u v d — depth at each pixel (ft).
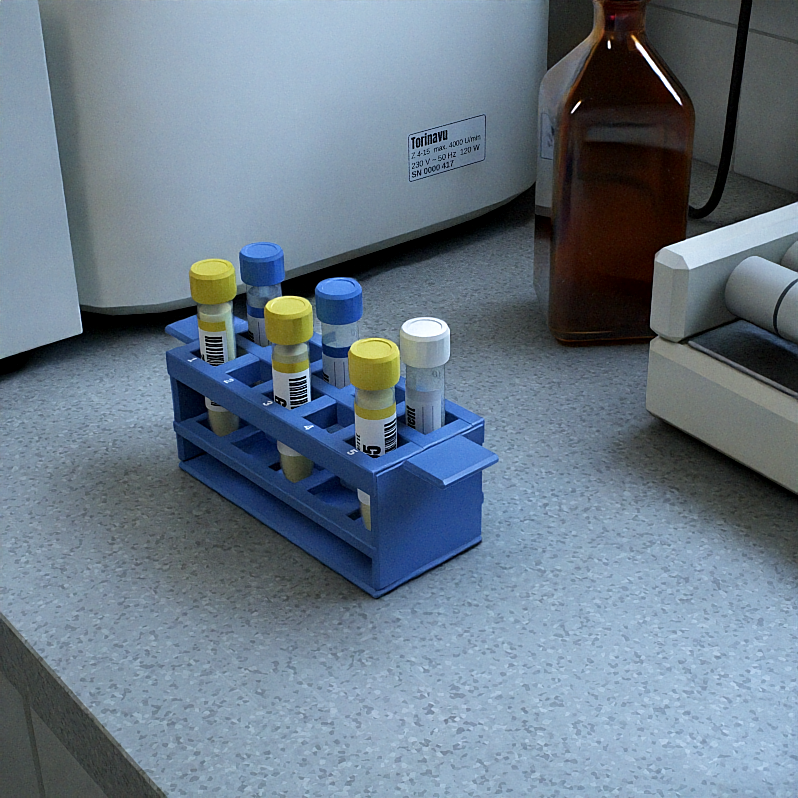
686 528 2.126
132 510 2.194
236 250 2.666
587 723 1.770
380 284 2.879
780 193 3.259
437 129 2.844
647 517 2.153
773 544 2.087
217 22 2.464
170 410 2.457
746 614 1.949
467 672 1.856
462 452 1.931
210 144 2.549
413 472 1.905
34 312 2.530
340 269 2.945
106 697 1.827
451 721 1.777
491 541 2.107
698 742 1.738
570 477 2.252
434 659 1.880
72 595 2.013
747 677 1.838
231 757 1.730
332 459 1.948
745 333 2.264
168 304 2.658
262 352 2.187
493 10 2.826
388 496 1.925
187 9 2.424
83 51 2.404
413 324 1.953
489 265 2.948
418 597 1.994
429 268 2.941
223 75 2.510
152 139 2.495
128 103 2.454
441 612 1.964
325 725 1.775
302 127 2.648
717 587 2.002
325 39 2.606
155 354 2.636
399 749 1.737
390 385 1.890
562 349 2.623
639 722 1.770
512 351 2.620
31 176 2.430
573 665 1.864
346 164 2.741
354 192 2.779
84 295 2.628
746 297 2.177
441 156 2.877
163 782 1.696
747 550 2.076
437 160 2.874
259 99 2.570
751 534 2.110
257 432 2.224
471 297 2.819
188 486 2.249
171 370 2.201
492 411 2.434
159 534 2.137
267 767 1.714
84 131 2.468
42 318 2.544
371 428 1.920
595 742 1.741
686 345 2.254
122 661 1.887
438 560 2.051
